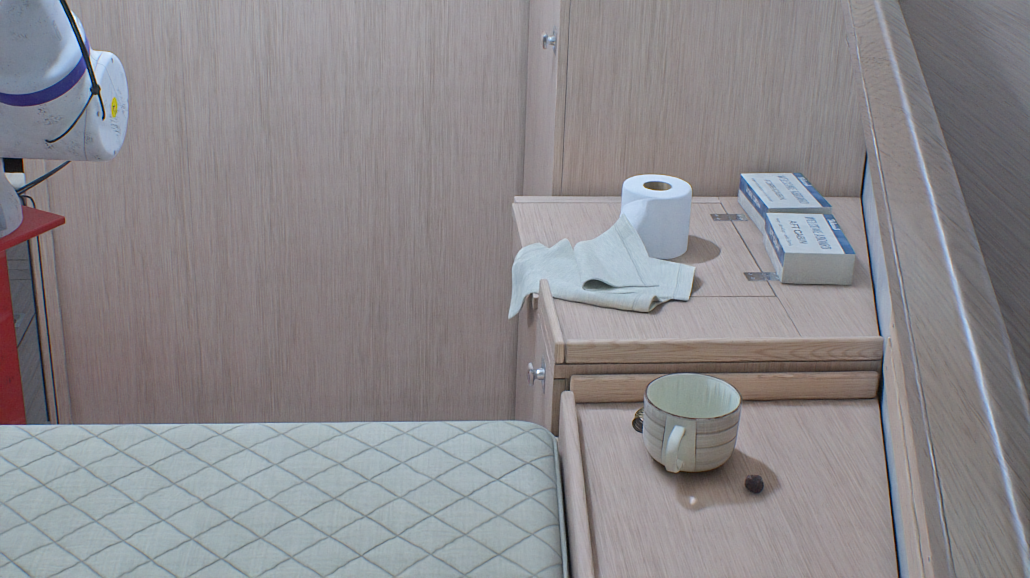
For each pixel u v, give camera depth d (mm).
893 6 678
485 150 2726
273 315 2825
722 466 1627
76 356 2824
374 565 1412
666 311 1896
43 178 2215
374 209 2754
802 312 1907
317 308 2827
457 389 2925
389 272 2809
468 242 2798
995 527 287
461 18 2620
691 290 1960
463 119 2697
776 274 2016
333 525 1470
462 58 2650
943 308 386
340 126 2682
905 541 1393
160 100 2632
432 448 1622
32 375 3275
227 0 2570
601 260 1996
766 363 1769
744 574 1436
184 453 1596
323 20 2599
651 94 2227
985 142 637
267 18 2589
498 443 1639
